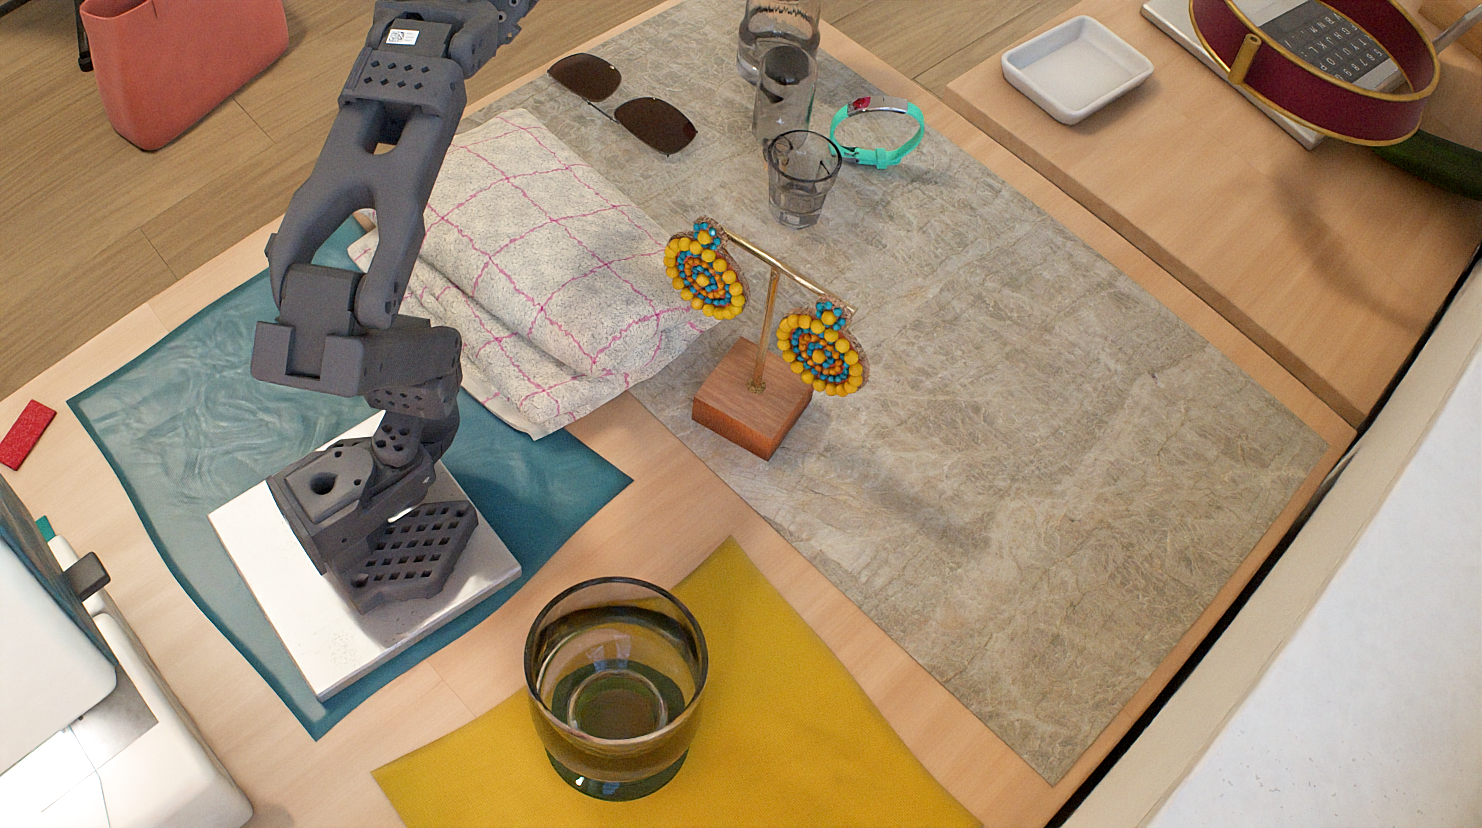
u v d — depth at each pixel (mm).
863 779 639
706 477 736
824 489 737
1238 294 897
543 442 739
